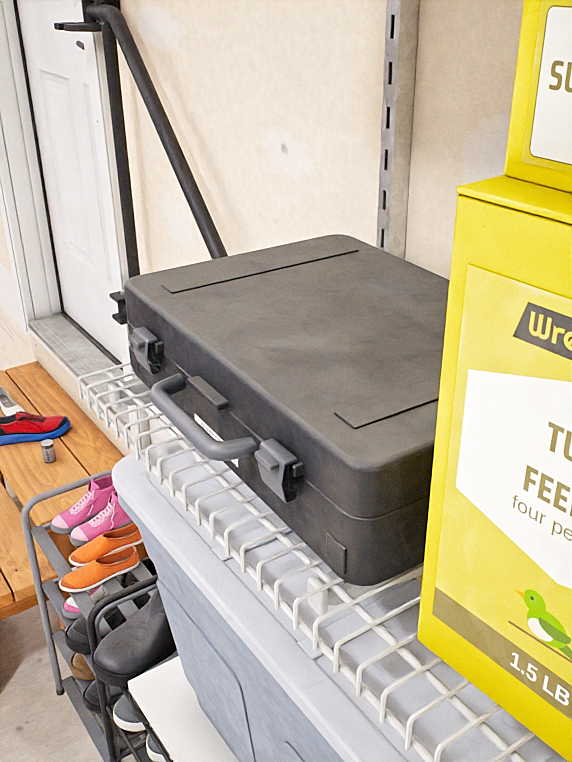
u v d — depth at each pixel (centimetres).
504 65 85.8
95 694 188.3
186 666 107.5
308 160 119.7
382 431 59.8
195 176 150.6
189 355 75.9
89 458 230.4
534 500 43.9
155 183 165.9
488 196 40.2
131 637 150.5
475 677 52.7
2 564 216.8
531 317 40.3
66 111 223.6
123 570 180.0
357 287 84.9
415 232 104.6
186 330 76.0
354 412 61.9
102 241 228.0
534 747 62.9
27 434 237.2
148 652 148.8
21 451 233.9
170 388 77.8
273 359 70.3
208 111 140.0
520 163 41.9
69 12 202.6
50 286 271.5
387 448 57.8
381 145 100.9
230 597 77.3
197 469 96.6
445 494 49.5
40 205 258.9
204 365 73.5
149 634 150.0
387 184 102.0
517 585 46.9
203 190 149.5
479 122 90.8
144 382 89.2
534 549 45.0
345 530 59.2
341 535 59.8
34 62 233.8
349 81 107.2
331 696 67.0
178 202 159.5
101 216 224.3
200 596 82.2
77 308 264.4
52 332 264.3
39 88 236.3
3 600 207.1
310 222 123.7
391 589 78.4
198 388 73.2
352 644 72.3
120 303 182.4
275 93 122.0
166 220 166.4
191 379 74.6
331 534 61.0
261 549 83.8
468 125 92.2
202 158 146.4
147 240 177.4
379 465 56.2
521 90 40.6
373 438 59.0
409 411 62.3
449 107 93.9
